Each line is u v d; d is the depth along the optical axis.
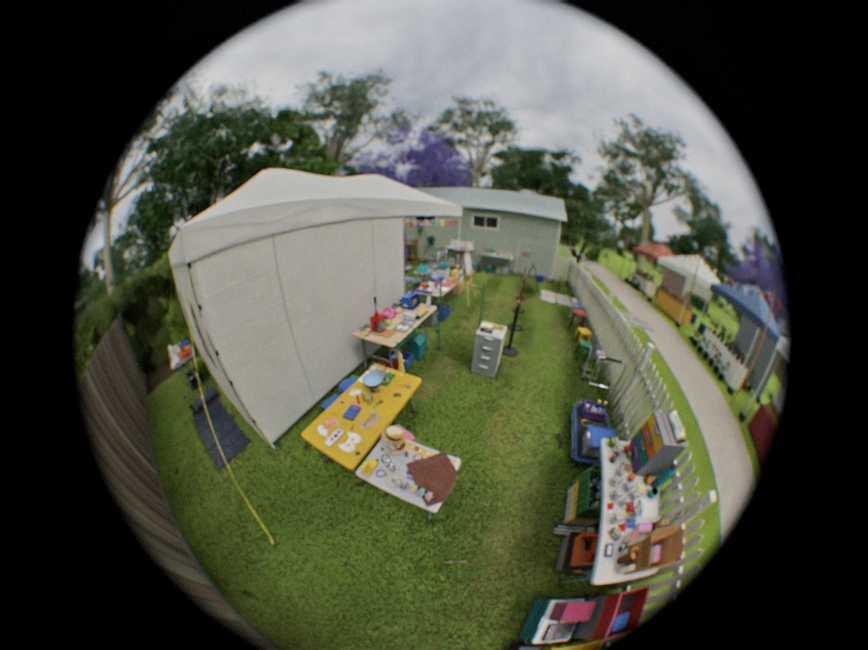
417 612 0.727
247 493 1.363
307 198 1.728
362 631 0.491
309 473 1.774
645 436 1.049
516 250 7.855
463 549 1.245
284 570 0.821
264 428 1.776
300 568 0.896
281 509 1.355
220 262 1.139
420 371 3.285
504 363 3.471
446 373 3.257
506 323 4.645
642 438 1.079
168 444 1.320
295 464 1.828
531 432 2.312
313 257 2.021
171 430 1.527
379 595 0.841
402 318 3.080
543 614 0.483
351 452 1.578
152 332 2.442
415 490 1.171
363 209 2.432
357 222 2.442
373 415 1.935
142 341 2.145
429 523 1.473
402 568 1.077
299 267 1.898
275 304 1.747
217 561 0.532
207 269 1.048
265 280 1.586
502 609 0.690
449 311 4.936
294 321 2.000
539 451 2.062
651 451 0.902
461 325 4.534
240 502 1.243
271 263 1.595
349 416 1.900
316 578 0.862
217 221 0.986
